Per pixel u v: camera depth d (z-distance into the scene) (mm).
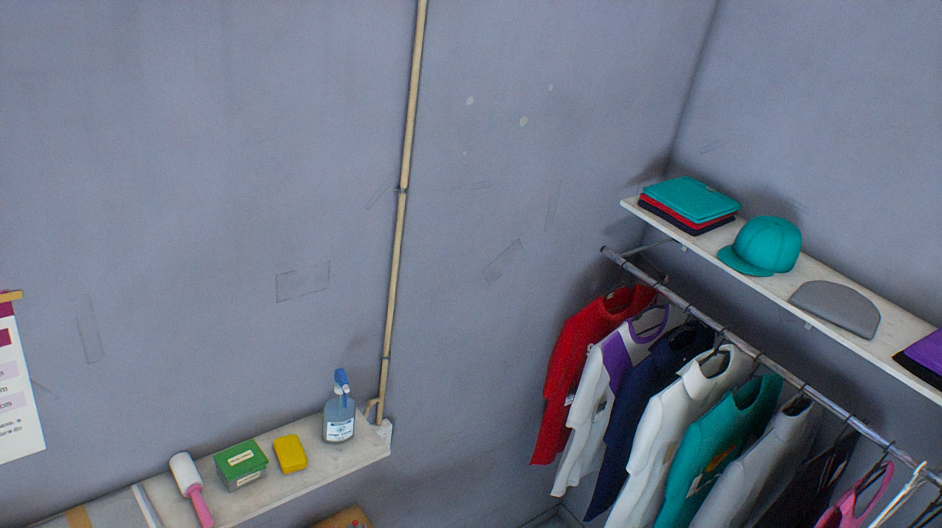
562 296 2519
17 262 1322
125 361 1570
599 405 2333
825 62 2000
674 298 2185
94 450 1638
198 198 1479
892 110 1893
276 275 1703
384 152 1714
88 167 1314
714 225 2222
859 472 2198
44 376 1470
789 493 1844
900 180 1916
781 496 1837
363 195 1742
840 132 2011
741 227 2260
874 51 1894
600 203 2373
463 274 2126
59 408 1529
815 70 2026
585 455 2513
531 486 3147
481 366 2431
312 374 1949
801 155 2115
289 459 1849
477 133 1870
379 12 1517
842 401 2189
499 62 1792
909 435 2052
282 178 1578
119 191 1372
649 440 2095
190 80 1347
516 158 2010
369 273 1887
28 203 1282
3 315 1354
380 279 1924
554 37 1864
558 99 1993
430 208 1903
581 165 2207
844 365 2158
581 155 2182
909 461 1732
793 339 2271
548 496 3312
